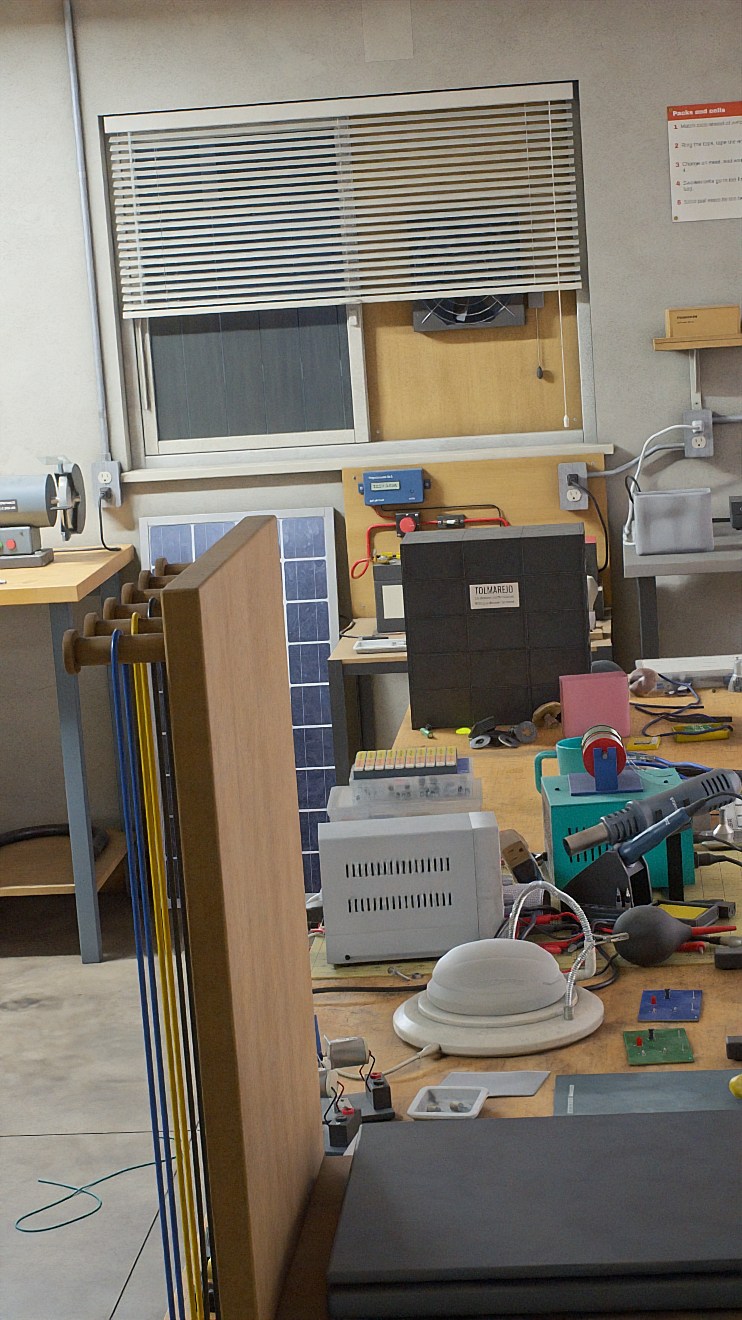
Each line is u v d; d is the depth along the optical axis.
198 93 6.247
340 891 2.879
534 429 6.418
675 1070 2.493
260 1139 1.276
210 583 1.210
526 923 2.916
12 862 6.284
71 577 5.911
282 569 6.390
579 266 6.266
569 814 3.103
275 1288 1.300
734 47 6.104
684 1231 1.304
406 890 2.881
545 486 6.306
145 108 6.267
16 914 6.479
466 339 6.393
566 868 3.115
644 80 6.138
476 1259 1.288
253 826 1.305
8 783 6.619
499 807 3.627
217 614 1.226
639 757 3.503
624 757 3.144
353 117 6.320
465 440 6.402
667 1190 1.360
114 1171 4.665
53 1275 4.218
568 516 6.314
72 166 6.310
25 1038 5.474
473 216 6.291
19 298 6.384
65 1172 4.677
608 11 6.117
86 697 6.557
